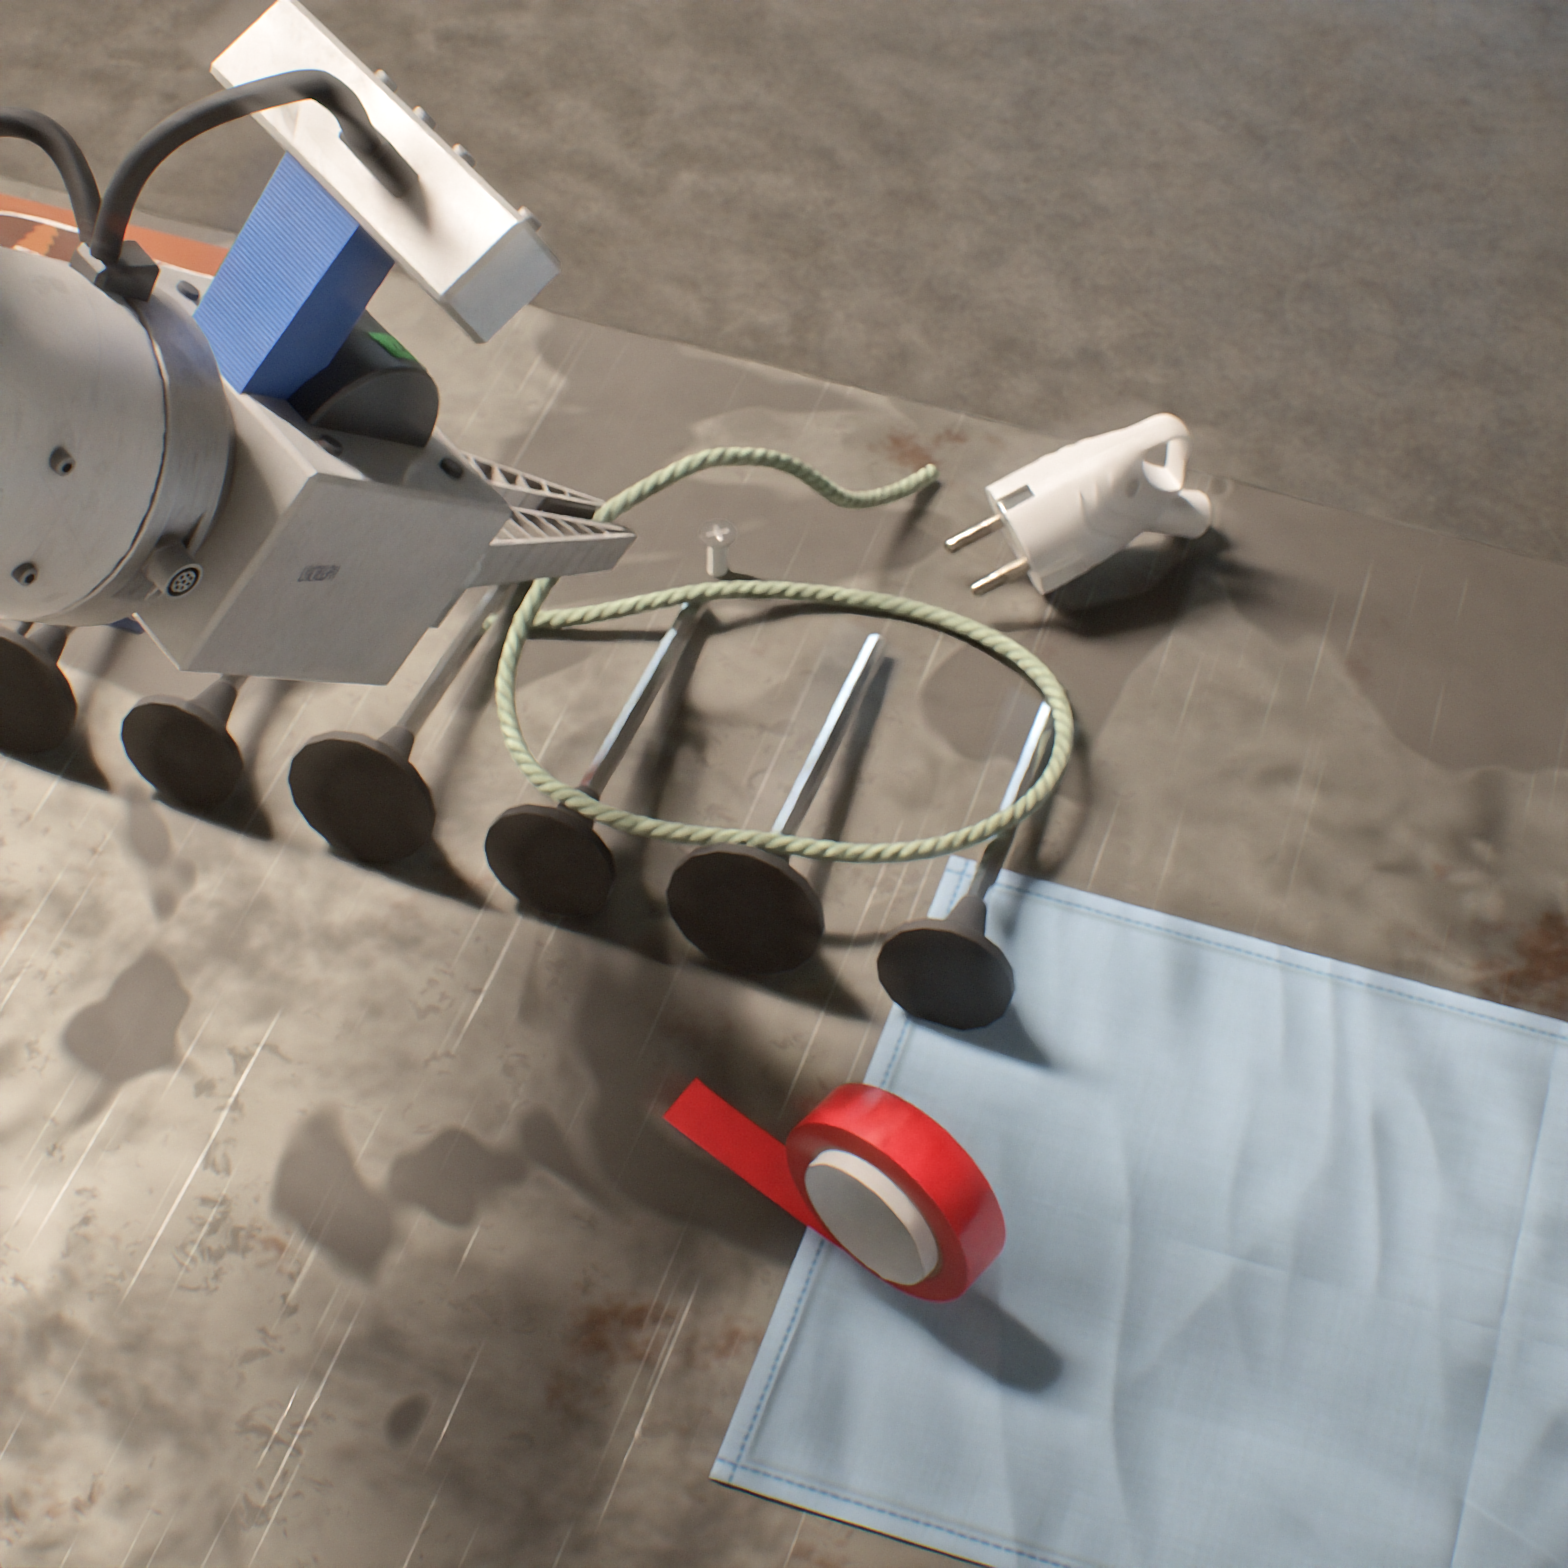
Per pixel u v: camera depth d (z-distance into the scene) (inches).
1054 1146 28.40
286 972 29.59
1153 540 34.56
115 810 31.02
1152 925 30.40
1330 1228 27.81
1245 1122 28.67
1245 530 34.74
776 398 36.09
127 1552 24.93
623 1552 25.19
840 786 31.67
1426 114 98.80
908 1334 26.85
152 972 29.51
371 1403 26.14
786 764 31.87
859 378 87.98
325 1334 26.63
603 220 92.93
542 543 29.14
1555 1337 26.99
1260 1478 25.87
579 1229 27.58
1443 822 31.60
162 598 24.66
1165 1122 28.64
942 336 89.50
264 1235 27.36
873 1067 29.00
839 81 98.75
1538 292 92.20
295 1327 26.67
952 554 34.27
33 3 100.68
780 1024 29.39
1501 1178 28.27
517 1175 27.98
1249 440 86.67
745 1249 27.50
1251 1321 27.05
